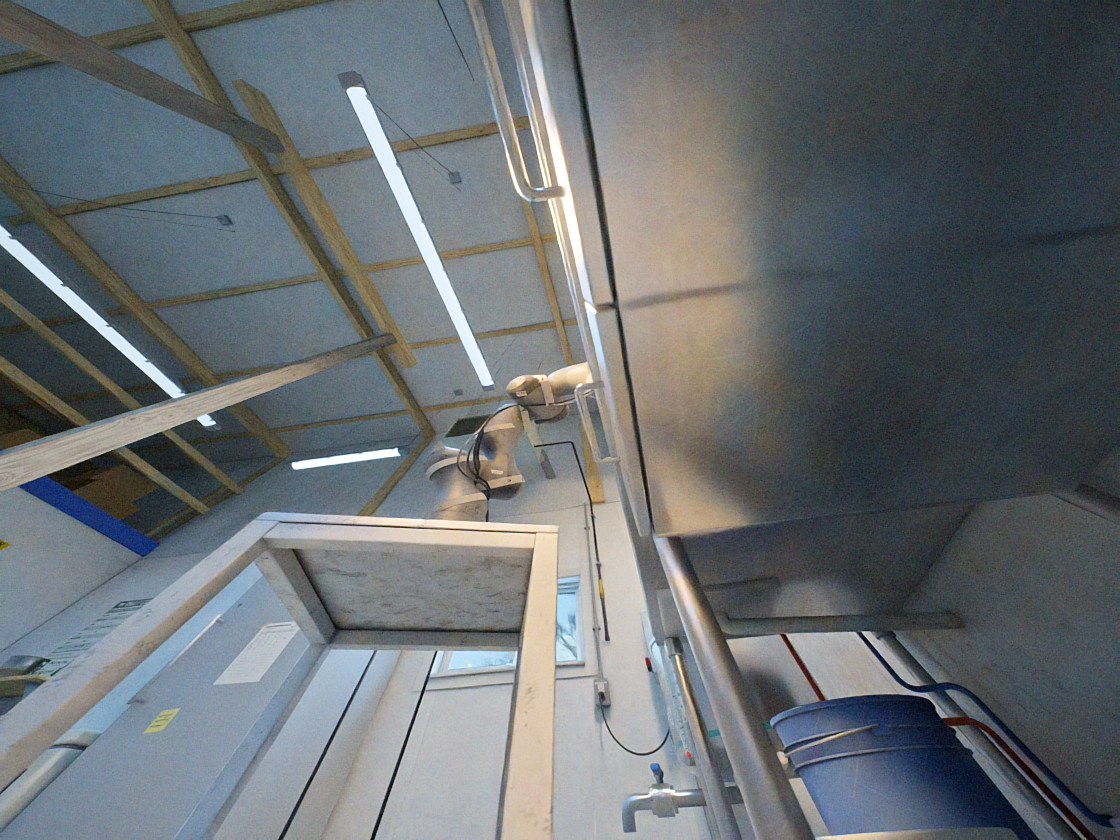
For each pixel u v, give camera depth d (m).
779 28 0.187
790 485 0.410
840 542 0.731
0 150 3.148
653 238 0.247
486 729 1.616
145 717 1.325
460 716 1.682
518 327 4.260
